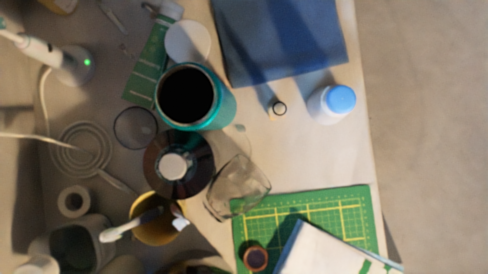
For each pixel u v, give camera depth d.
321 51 0.702
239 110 0.716
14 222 0.620
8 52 0.660
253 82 0.703
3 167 0.608
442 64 1.582
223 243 0.709
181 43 0.608
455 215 1.566
